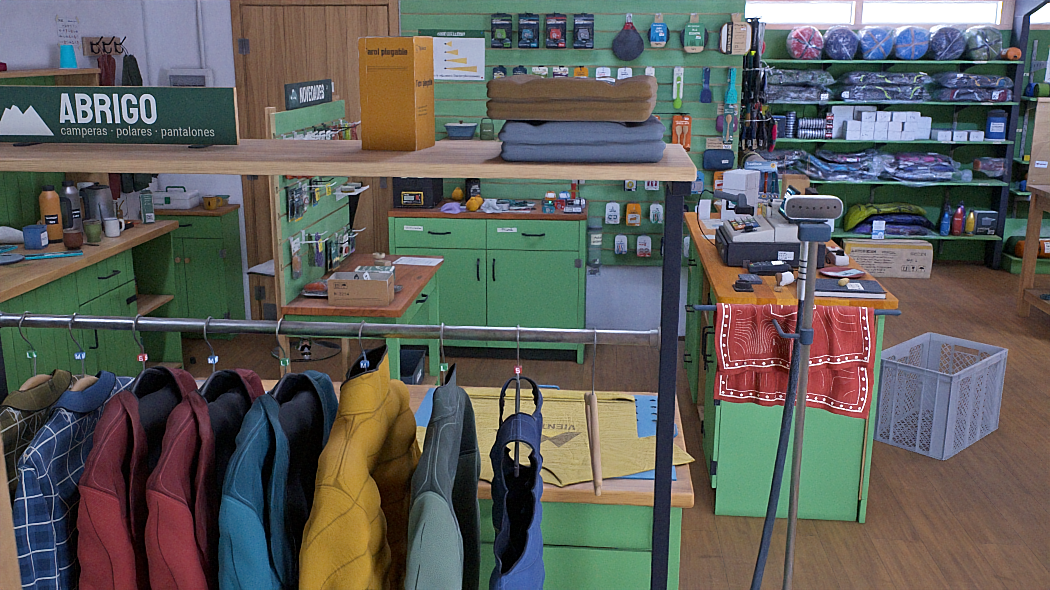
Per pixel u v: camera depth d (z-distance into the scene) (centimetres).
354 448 165.9
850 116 806.0
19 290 382.4
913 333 638.4
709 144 585.7
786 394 248.3
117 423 170.7
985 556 360.1
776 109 825.0
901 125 787.3
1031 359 586.2
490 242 563.1
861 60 777.3
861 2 799.3
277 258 381.2
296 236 394.5
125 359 472.3
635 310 620.3
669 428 175.3
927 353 500.0
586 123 150.8
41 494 167.9
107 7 560.3
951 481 421.9
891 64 783.3
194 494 175.7
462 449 197.1
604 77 159.9
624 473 222.9
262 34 599.3
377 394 174.8
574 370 564.3
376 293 381.6
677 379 549.6
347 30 594.1
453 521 161.9
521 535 197.1
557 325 571.5
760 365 254.1
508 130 151.3
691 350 497.4
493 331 174.4
